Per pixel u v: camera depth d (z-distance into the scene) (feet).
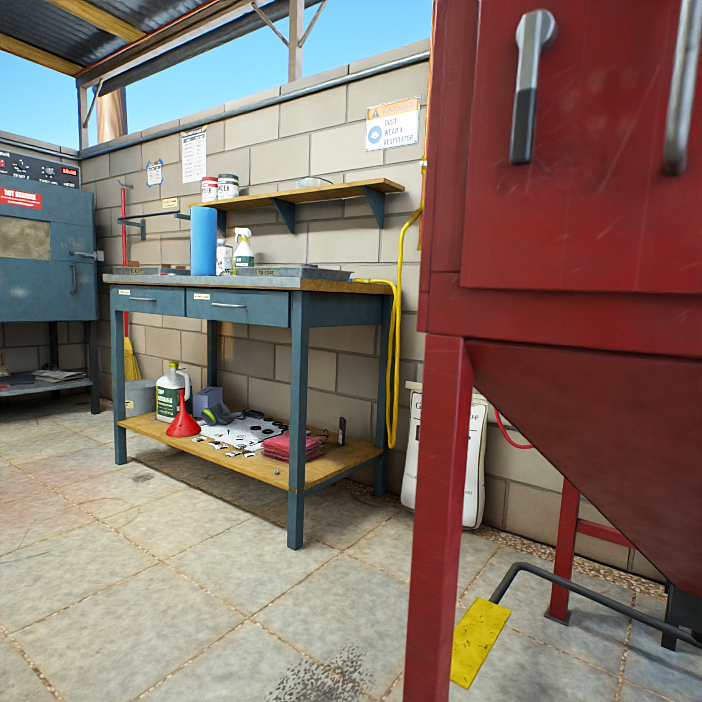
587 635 3.903
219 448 6.007
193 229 6.062
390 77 5.997
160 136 8.981
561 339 1.243
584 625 4.023
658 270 1.060
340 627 3.877
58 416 9.653
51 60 10.599
